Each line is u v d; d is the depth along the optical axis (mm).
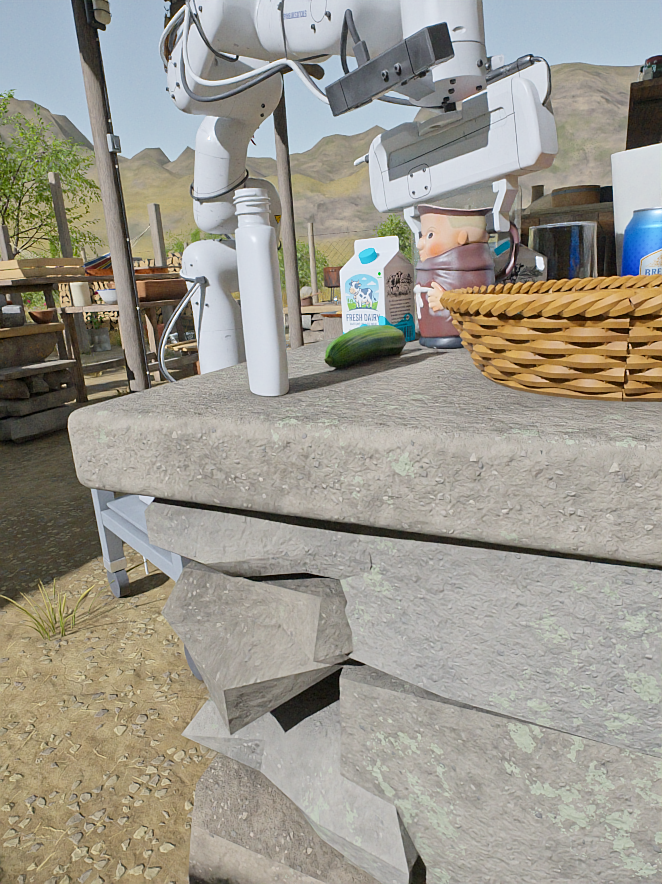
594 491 261
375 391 396
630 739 311
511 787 351
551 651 318
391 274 621
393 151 603
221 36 727
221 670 435
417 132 573
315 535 384
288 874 466
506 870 368
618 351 299
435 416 318
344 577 389
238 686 424
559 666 316
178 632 464
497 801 357
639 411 302
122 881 650
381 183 623
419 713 384
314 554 387
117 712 910
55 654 1066
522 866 359
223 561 394
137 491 389
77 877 657
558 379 339
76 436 398
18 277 3710
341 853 468
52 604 1239
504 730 351
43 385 2609
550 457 266
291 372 499
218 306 1043
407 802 404
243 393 418
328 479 320
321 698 489
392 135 585
